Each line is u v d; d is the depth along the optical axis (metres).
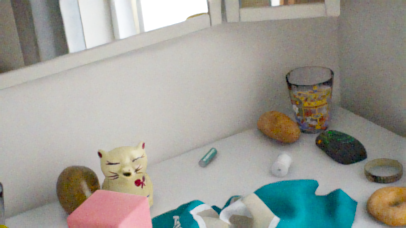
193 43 1.528
